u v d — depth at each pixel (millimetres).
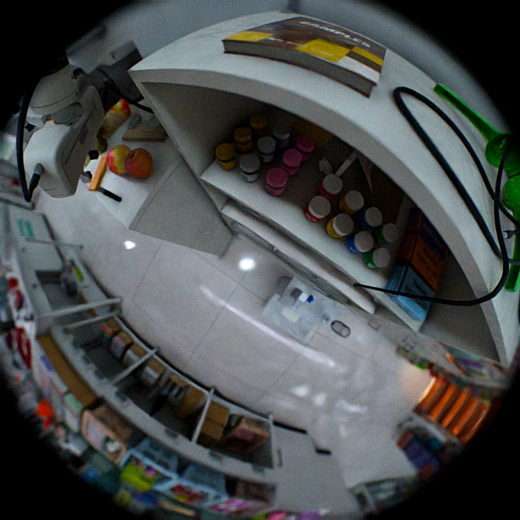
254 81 68
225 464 458
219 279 1206
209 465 418
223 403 1000
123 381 860
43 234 1042
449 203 60
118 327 1013
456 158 64
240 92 82
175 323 1179
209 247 868
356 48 59
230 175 349
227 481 406
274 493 361
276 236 602
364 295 585
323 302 781
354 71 53
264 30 59
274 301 988
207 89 174
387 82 70
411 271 290
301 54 57
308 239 339
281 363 1156
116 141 296
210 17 127
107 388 499
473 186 63
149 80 86
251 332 1177
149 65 72
